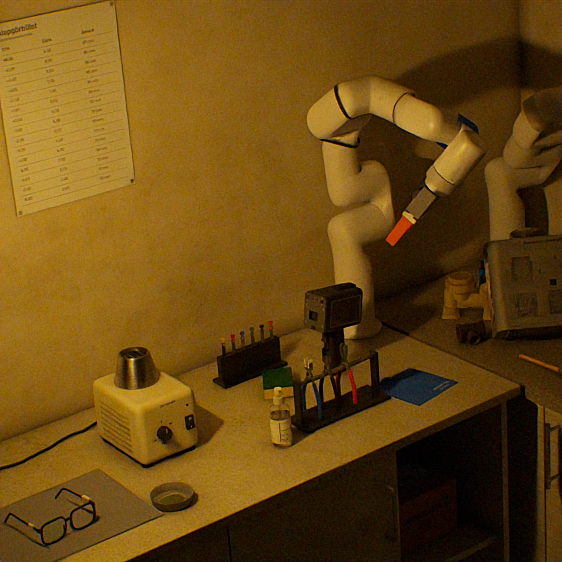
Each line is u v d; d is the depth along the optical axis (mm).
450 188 3288
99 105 3318
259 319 3758
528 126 3660
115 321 3498
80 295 3421
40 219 3307
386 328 3800
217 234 3611
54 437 3382
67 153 3300
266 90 3588
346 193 3643
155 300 3551
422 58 3861
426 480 3608
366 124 3805
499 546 3634
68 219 3350
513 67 4067
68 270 3385
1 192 3232
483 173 4103
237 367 3574
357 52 3726
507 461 3545
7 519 3024
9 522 3044
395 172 3907
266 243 3709
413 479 3614
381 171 3685
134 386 3232
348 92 3418
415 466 3672
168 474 3185
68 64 3245
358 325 3754
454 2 3878
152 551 2920
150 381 3244
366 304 3741
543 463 3547
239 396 3504
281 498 3090
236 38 3497
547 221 4165
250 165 3617
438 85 3919
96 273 3432
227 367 3555
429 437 3740
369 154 3837
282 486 3103
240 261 3674
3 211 3247
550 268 3608
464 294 3792
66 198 3328
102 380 3288
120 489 3136
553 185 4107
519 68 4082
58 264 3365
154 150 3440
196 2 3406
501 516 3594
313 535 3195
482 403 3388
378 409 3391
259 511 3064
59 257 3362
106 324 3485
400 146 3894
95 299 3449
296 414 3336
